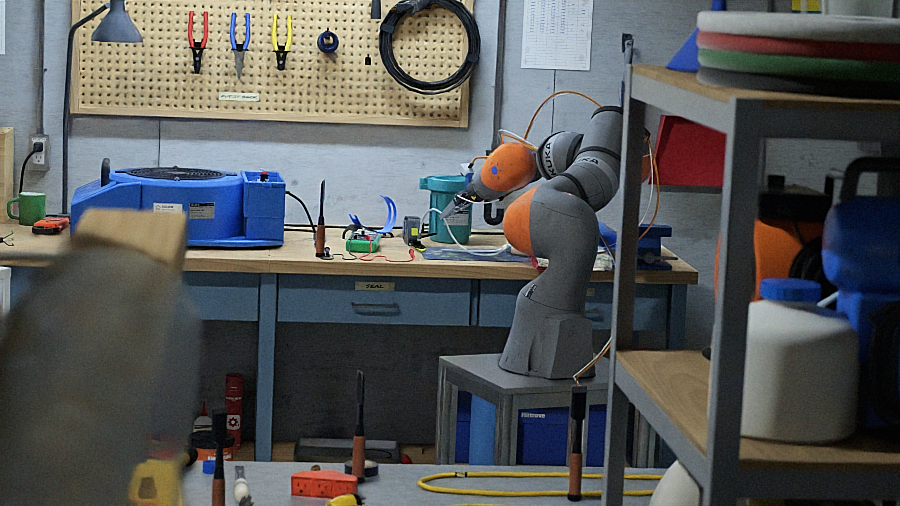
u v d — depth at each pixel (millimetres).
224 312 5420
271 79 5988
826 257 2638
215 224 5476
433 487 3672
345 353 6168
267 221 5512
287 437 6190
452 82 5995
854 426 2629
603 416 5989
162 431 6098
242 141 6033
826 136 2421
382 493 3645
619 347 3172
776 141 6206
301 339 6147
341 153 6070
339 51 5996
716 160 6143
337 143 6064
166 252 1491
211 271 5399
